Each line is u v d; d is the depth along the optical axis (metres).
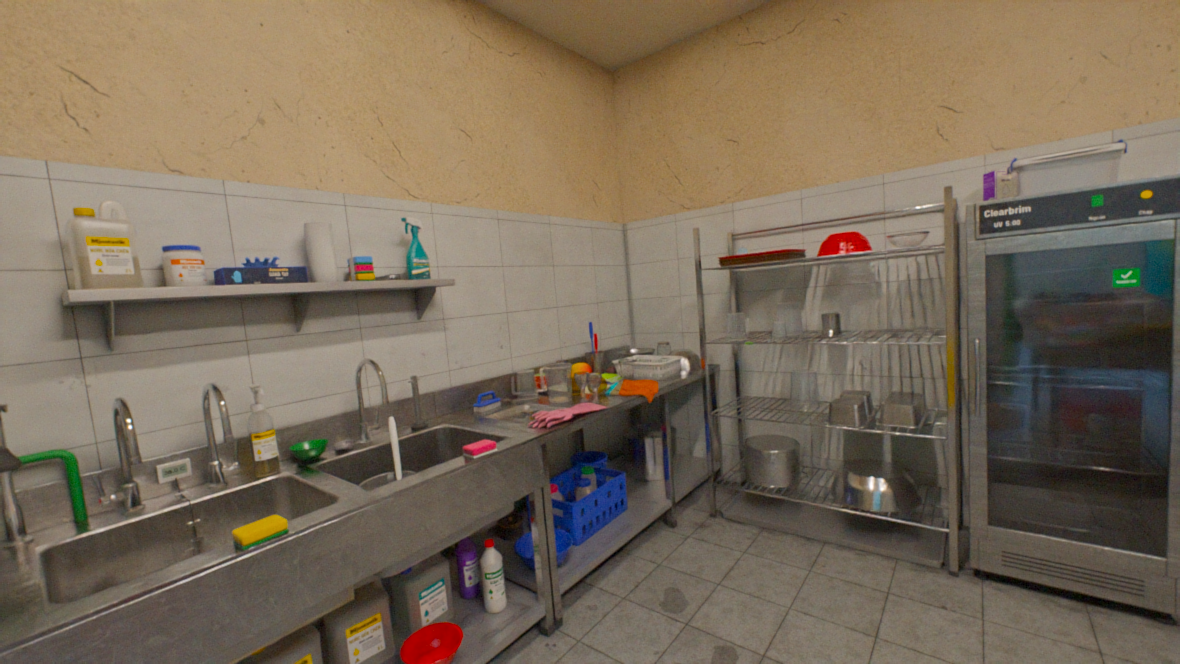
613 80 3.373
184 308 1.543
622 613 1.962
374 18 2.042
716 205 3.014
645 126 3.259
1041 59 2.041
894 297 2.475
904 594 1.937
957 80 2.220
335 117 1.914
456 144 2.359
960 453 2.380
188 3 1.559
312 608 1.264
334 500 1.364
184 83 1.550
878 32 2.385
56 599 1.185
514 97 2.658
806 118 2.634
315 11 1.859
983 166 2.196
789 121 2.690
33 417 1.295
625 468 3.039
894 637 1.715
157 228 1.493
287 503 1.588
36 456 1.268
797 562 2.214
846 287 2.608
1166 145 1.855
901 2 2.314
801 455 2.868
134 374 1.450
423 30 2.223
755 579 2.114
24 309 1.284
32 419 1.293
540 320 2.797
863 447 2.651
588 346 3.139
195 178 1.567
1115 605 1.782
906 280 2.434
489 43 2.524
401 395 2.120
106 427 1.403
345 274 1.936
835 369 2.692
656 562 2.308
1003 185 2.053
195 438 1.562
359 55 1.991
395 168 2.110
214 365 1.602
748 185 2.875
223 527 1.470
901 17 2.321
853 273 2.579
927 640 1.689
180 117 1.542
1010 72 2.106
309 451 1.695
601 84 3.276
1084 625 1.698
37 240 1.303
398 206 2.116
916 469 2.506
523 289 2.694
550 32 2.812
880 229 2.477
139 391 1.459
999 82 2.132
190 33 1.563
